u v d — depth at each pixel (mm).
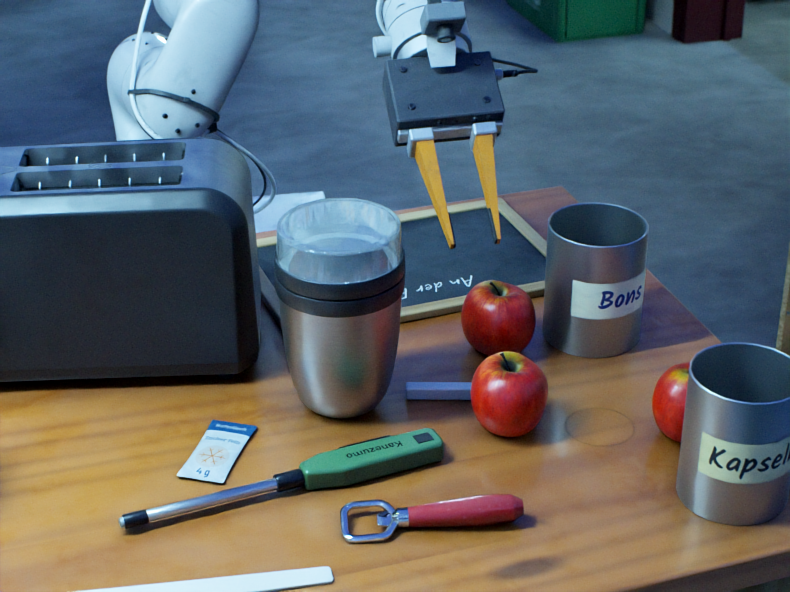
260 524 1246
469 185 4002
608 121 4337
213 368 1404
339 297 1274
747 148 4178
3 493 1288
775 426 1182
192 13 1715
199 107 1755
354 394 1335
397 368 1435
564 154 4154
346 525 1232
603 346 1436
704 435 1204
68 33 5036
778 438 1190
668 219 3827
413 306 1510
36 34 5041
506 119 4356
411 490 1280
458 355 1452
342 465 1277
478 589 1174
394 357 1348
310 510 1260
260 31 4994
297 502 1269
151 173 1380
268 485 1268
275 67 4722
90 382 1427
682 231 3772
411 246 1619
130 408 1390
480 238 1631
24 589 1184
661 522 1236
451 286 1547
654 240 3735
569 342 1442
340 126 4334
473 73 1445
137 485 1293
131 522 1233
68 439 1351
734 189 3965
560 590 1171
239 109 4453
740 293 3515
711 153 4152
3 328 1378
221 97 1777
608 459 1309
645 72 4646
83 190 1340
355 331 1296
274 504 1268
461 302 1515
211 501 1254
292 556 1212
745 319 3418
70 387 1421
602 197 3933
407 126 1429
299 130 4317
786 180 4009
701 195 3937
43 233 1336
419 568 1196
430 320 1506
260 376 1429
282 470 1307
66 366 1398
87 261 1350
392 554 1211
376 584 1182
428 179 1413
